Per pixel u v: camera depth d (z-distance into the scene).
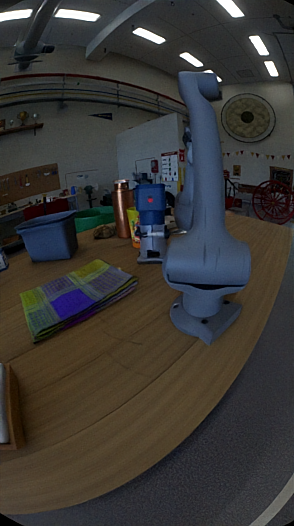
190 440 0.524
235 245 0.201
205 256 0.200
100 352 0.218
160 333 0.249
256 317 0.255
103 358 0.209
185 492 0.230
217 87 0.174
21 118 2.106
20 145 2.542
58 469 0.058
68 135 3.270
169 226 0.704
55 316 0.266
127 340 0.239
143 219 0.407
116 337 0.244
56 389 0.156
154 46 2.217
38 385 0.155
